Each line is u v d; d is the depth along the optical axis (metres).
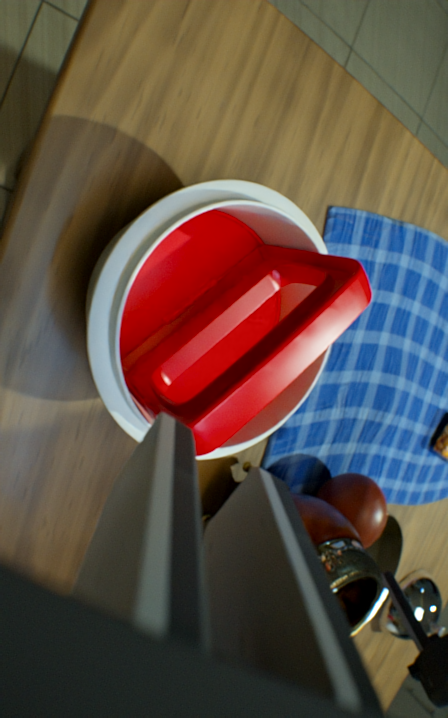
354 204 0.299
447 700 0.226
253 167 0.252
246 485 0.087
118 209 0.220
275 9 0.231
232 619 0.063
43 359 0.222
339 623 0.051
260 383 0.165
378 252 0.322
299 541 0.067
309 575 0.058
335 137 0.276
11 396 0.218
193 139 0.229
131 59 0.202
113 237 0.223
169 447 0.070
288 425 0.323
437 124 1.501
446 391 0.426
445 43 1.417
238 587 0.067
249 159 0.249
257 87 0.239
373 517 0.310
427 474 0.454
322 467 0.357
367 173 0.298
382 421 0.374
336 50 1.204
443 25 1.390
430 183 0.334
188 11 0.208
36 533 0.245
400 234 0.329
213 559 0.081
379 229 0.316
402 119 1.407
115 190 0.217
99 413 0.246
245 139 0.245
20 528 0.240
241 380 0.162
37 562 0.251
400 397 0.375
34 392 0.224
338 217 0.293
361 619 0.245
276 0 1.070
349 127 0.279
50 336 0.221
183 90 0.219
